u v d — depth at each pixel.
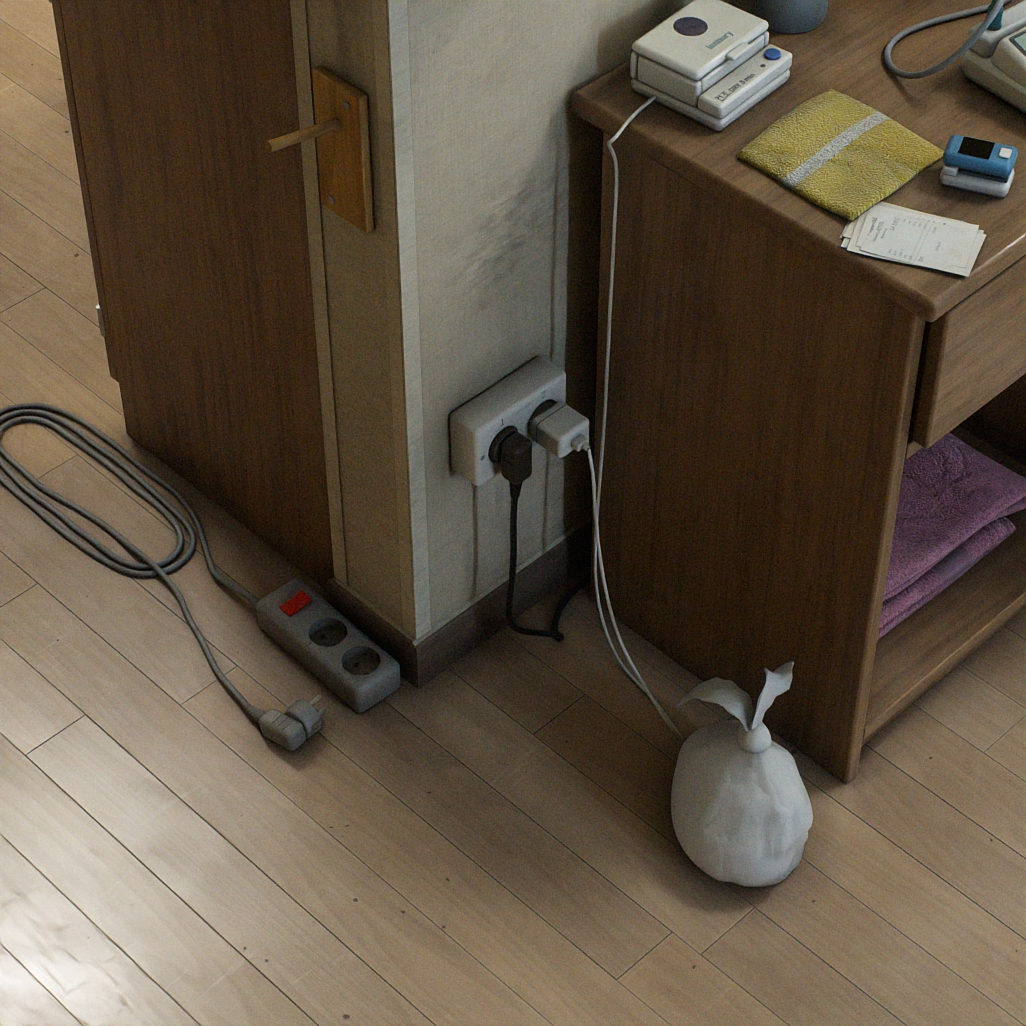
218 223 2.341
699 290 2.160
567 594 2.560
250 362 2.438
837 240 1.996
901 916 2.277
